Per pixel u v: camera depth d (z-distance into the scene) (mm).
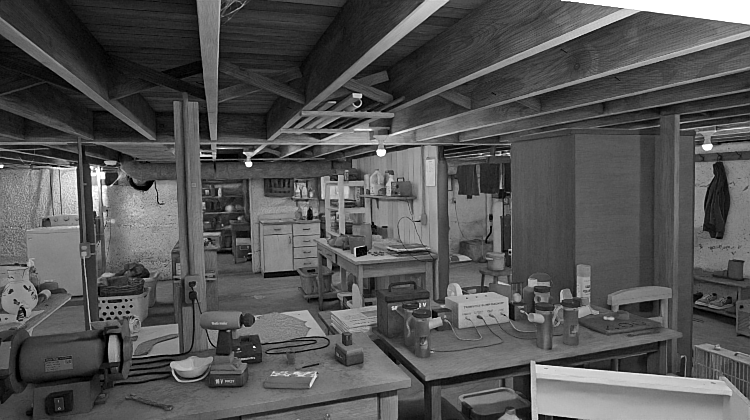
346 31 1393
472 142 4120
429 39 1774
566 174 2563
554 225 2671
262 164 6593
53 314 5722
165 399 1463
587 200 2557
